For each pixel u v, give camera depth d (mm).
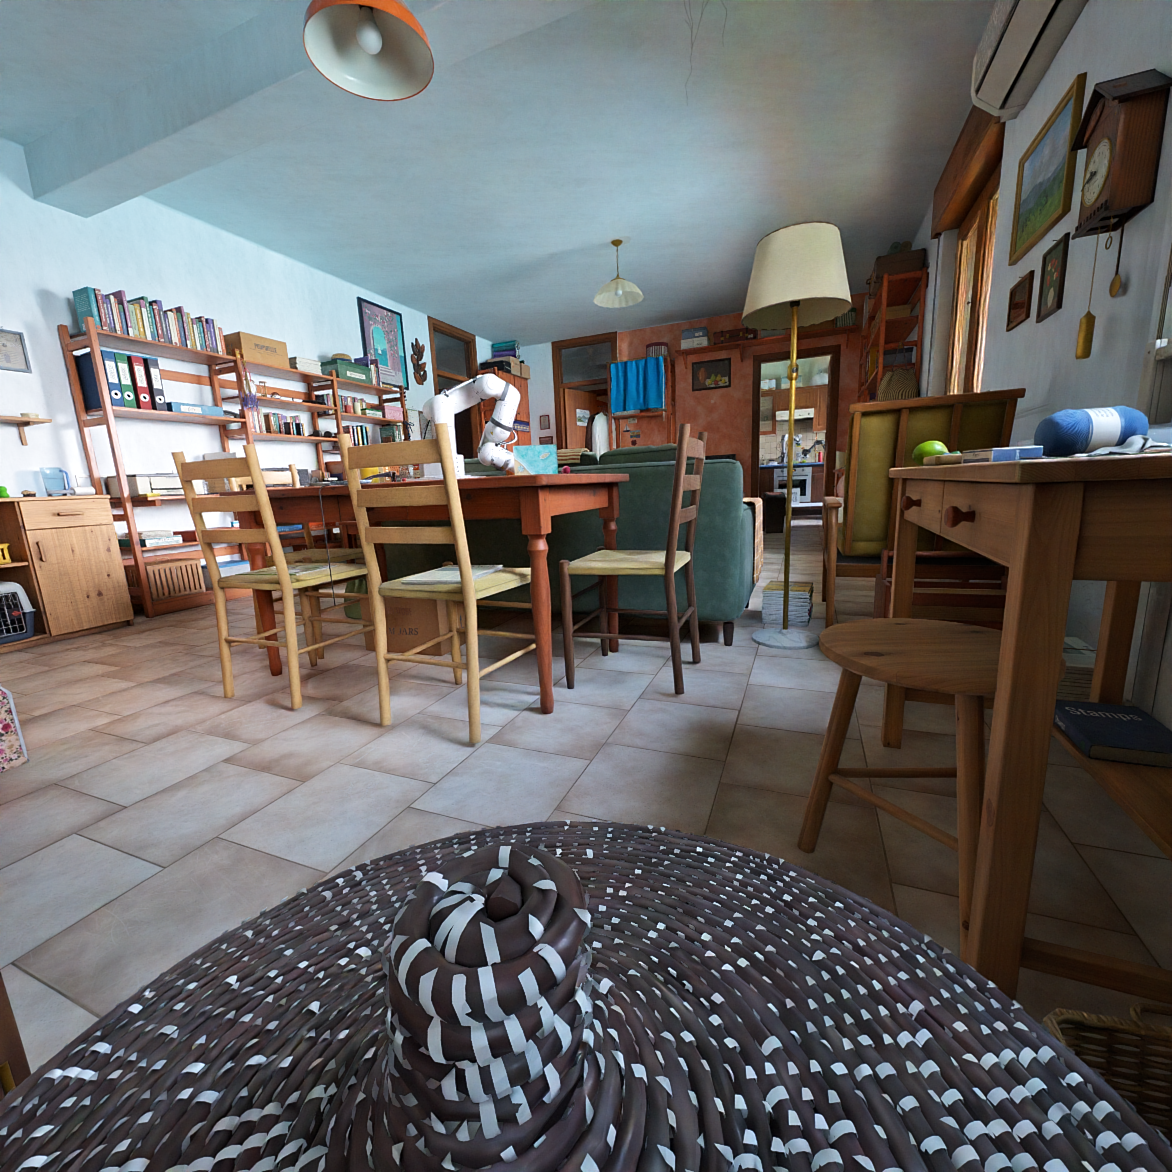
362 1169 146
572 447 8086
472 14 1999
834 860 1000
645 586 2336
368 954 264
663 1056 182
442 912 153
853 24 2448
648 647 2331
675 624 1723
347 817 1203
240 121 2507
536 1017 135
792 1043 208
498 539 2577
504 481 1527
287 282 4560
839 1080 196
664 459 2393
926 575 2276
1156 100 1378
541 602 1615
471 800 1247
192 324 3603
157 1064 229
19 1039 472
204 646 2677
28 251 3053
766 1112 177
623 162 3424
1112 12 1654
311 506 1925
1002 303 2524
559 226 4232
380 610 1588
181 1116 200
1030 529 537
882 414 2194
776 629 2438
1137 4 1523
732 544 2165
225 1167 171
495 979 133
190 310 3858
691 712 1663
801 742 1446
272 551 1702
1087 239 1755
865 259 5174
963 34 2534
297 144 3104
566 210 3990
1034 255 2175
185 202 3651
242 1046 224
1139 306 1462
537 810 1196
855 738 1454
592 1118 150
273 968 275
